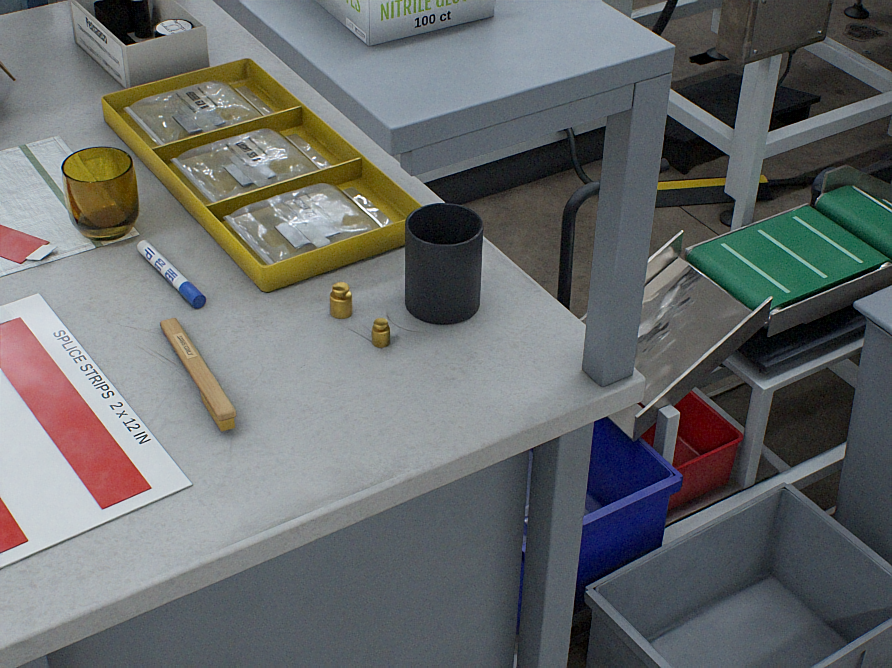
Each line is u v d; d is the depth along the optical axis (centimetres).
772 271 232.5
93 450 131.5
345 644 153.1
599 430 231.5
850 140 360.5
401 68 116.1
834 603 230.0
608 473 233.4
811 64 393.2
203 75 185.0
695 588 231.3
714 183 337.9
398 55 117.9
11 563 120.6
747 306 227.9
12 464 130.0
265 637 145.0
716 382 283.3
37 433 133.4
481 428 135.6
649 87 121.3
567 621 166.7
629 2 325.9
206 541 123.3
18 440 132.5
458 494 149.8
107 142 176.3
